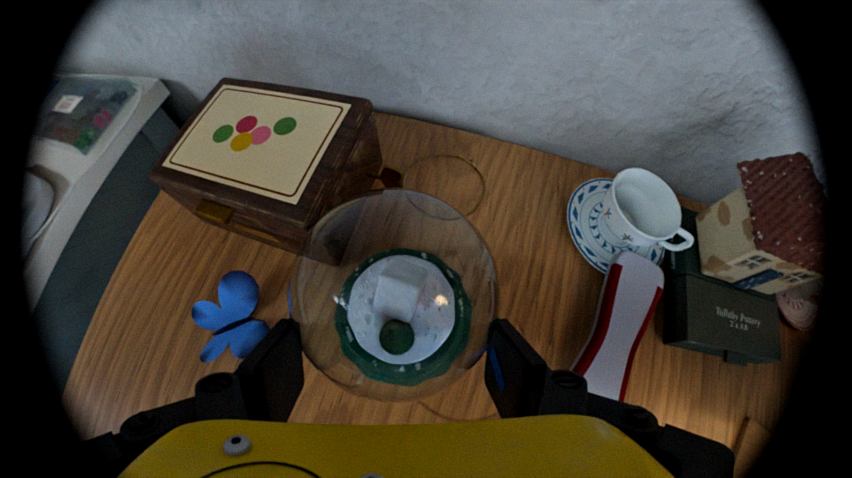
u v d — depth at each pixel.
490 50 0.196
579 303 0.193
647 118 0.198
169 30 0.240
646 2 0.132
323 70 0.253
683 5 0.124
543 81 0.204
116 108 0.274
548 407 0.069
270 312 0.188
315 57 0.241
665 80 0.168
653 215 0.195
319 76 0.261
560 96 0.211
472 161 0.237
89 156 0.245
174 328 0.180
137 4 0.212
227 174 0.151
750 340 0.155
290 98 0.174
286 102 0.173
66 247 0.249
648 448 0.060
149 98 0.289
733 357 0.153
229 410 0.062
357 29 0.208
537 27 0.170
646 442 0.063
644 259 0.185
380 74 0.242
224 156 0.156
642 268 0.182
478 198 0.225
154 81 0.290
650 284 0.178
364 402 0.167
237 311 0.179
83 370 0.161
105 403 0.153
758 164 0.137
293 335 0.109
